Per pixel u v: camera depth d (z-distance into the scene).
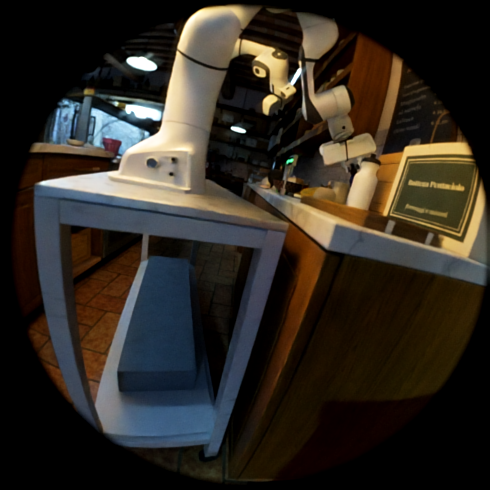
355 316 0.316
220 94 4.950
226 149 5.374
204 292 1.680
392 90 1.027
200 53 0.350
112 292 1.384
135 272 1.707
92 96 1.231
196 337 0.917
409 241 0.285
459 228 0.338
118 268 1.695
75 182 0.292
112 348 0.752
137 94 4.817
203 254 2.433
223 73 0.408
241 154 5.430
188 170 0.436
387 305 0.313
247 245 0.359
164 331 0.772
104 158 1.285
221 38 0.328
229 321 1.414
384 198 0.648
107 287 1.419
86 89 1.245
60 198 0.253
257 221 0.347
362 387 0.373
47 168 0.838
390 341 0.339
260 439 0.415
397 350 0.347
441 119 0.666
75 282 1.336
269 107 1.001
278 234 0.368
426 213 0.423
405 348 0.348
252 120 4.948
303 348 0.333
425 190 0.433
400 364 0.361
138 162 0.407
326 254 0.283
